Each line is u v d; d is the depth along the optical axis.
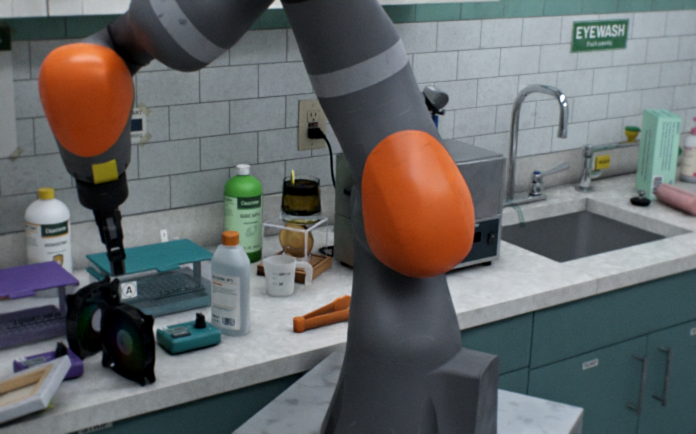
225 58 2.345
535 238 2.875
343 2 1.300
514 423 1.640
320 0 1.291
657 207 2.867
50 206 2.048
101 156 1.477
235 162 2.426
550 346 2.314
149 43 1.380
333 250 2.343
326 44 1.337
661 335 2.546
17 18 2.058
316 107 2.513
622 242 2.867
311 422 1.624
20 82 2.092
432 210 1.363
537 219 2.852
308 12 1.305
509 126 2.908
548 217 2.885
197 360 1.819
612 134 3.167
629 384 2.518
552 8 2.894
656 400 2.600
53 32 2.106
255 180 2.294
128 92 1.459
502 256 2.419
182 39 1.363
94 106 1.415
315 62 1.366
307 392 1.724
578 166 3.097
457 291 2.187
